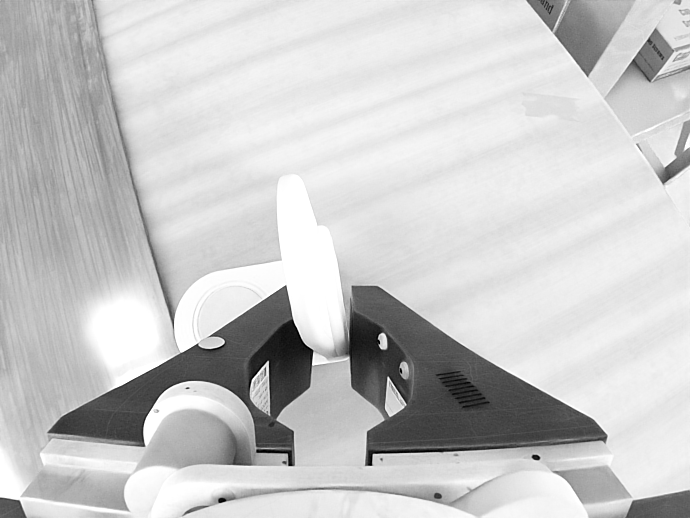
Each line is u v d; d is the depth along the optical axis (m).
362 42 0.196
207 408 0.061
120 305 0.159
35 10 0.212
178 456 0.051
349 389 0.151
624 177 0.171
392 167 0.176
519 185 0.171
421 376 0.091
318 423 0.147
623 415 0.143
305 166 0.177
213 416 0.061
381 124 0.182
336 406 0.149
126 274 0.163
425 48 0.193
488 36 0.195
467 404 0.081
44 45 0.202
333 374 0.152
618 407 0.144
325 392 0.151
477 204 0.169
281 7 0.205
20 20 0.210
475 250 0.164
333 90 0.188
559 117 0.180
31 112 0.189
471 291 0.159
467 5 0.201
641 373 0.147
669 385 0.145
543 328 0.154
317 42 0.197
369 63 0.192
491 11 0.199
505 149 0.176
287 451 0.068
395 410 0.107
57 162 0.180
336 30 0.198
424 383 0.088
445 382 0.088
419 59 0.192
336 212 0.171
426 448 0.069
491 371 0.092
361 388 0.126
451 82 0.187
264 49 0.197
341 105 0.185
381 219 0.169
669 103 0.456
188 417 0.059
